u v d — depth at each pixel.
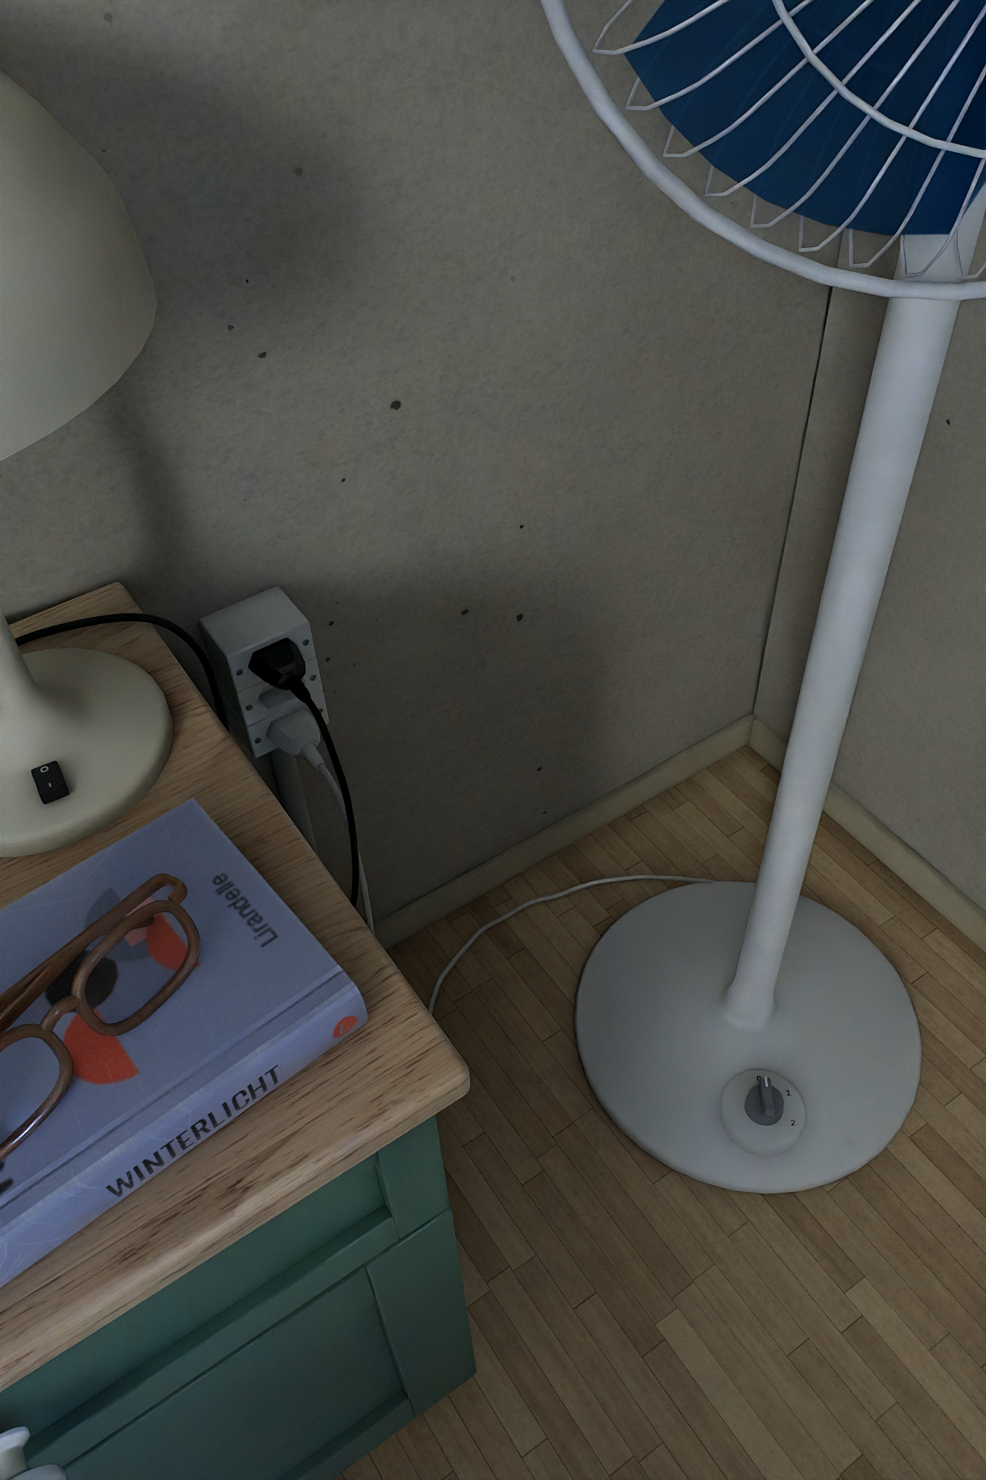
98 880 0.507
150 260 0.614
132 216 0.595
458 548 0.874
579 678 1.066
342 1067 0.475
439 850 1.108
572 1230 0.956
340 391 0.730
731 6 0.720
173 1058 0.448
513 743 1.070
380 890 1.093
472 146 0.679
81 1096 0.439
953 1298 0.909
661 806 1.255
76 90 0.546
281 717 0.813
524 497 0.881
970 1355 0.882
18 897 0.540
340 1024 0.468
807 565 1.105
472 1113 1.027
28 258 0.369
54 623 0.670
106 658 0.628
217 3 0.557
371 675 0.906
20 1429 0.464
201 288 0.639
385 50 0.616
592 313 0.808
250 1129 0.459
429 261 0.709
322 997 0.463
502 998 1.104
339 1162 0.456
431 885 1.138
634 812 1.250
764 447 1.011
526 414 0.831
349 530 0.804
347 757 0.949
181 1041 0.453
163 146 0.583
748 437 0.990
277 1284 0.532
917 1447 0.842
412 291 0.716
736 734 1.280
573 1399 0.872
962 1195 0.963
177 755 0.596
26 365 0.372
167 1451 0.591
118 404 0.653
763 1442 0.848
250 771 0.588
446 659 0.944
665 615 1.082
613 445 0.901
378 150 0.648
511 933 1.153
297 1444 0.702
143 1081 0.442
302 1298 0.548
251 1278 0.521
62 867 0.550
